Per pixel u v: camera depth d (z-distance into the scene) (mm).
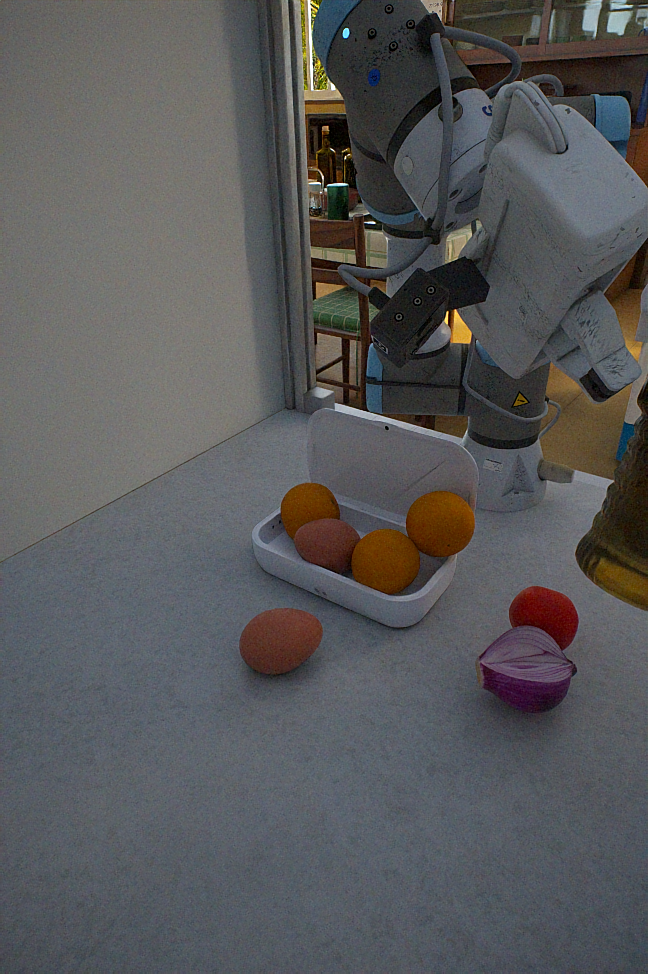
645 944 423
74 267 744
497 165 296
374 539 653
